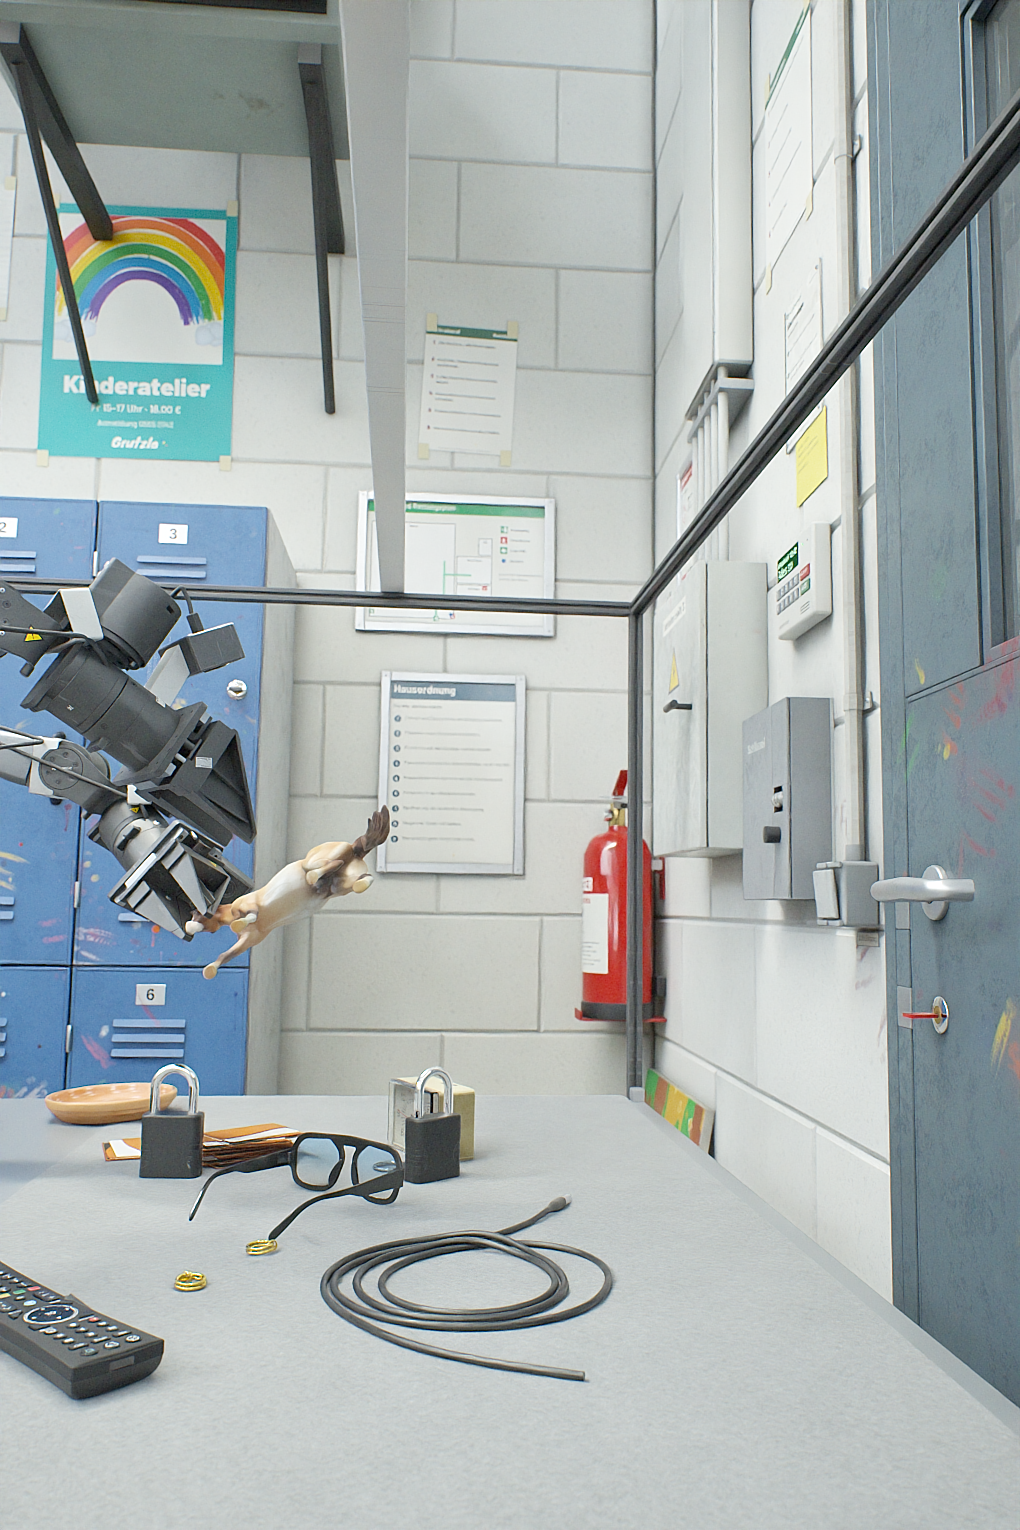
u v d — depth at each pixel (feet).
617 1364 2.255
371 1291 2.659
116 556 6.715
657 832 6.464
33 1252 2.915
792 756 4.632
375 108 2.191
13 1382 2.130
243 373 8.452
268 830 7.111
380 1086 7.967
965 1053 3.380
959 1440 1.952
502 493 8.506
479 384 8.576
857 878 4.141
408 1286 2.698
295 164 8.660
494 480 8.512
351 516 8.397
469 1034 8.062
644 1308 2.573
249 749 6.652
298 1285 2.694
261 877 6.857
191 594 5.482
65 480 8.261
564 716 8.355
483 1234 3.032
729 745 5.527
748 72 6.125
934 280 3.713
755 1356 2.306
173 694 3.176
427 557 8.383
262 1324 2.441
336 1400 2.073
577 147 8.854
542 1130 4.601
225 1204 3.405
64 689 2.948
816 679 4.889
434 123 8.785
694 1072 6.916
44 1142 4.282
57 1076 6.372
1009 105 2.141
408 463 8.474
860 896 4.135
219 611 6.726
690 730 5.702
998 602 3.330
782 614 5.096
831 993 4.617
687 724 5.772
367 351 3.155
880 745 4.177
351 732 8.222
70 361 8.354
